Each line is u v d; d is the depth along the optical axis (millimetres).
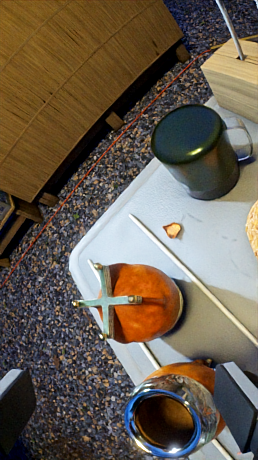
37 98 1175
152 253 322
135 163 1449
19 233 1959
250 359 209
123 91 1419
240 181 282
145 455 796
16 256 1892
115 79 1335
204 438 118
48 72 1106
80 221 1556
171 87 1488
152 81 1637
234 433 56
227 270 259
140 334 216
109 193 1488
